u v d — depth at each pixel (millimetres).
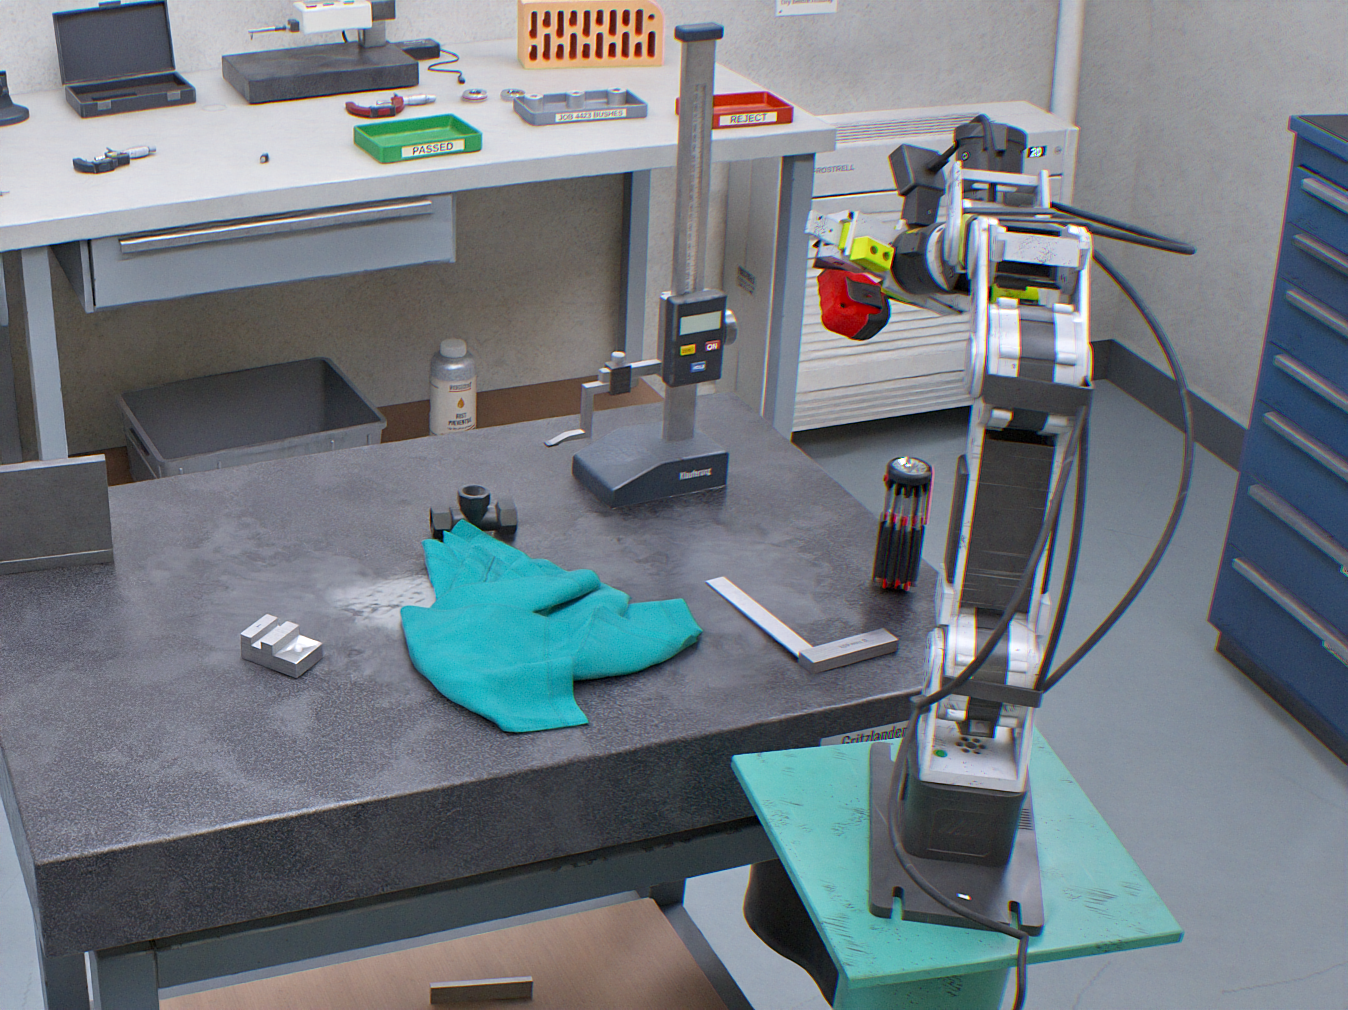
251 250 2831
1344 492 2685
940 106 3666
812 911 1339
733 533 1823
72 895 1503
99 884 1503
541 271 3703
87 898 1508
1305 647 2844
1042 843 1369
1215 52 3473
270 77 3133
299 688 1654
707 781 1577
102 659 1719
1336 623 2756
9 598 1823
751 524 1835
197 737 1604
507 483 1943
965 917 1266
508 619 1682
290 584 1804
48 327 2851
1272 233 3435
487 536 1834
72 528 1844
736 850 1681
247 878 1529
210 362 3668
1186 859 2689
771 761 1488
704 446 1894
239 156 2917
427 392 3793
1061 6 3556
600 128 2935
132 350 3624
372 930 1639
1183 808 2792
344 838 1528
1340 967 2448
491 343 3764
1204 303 3703
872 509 3663
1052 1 3594
